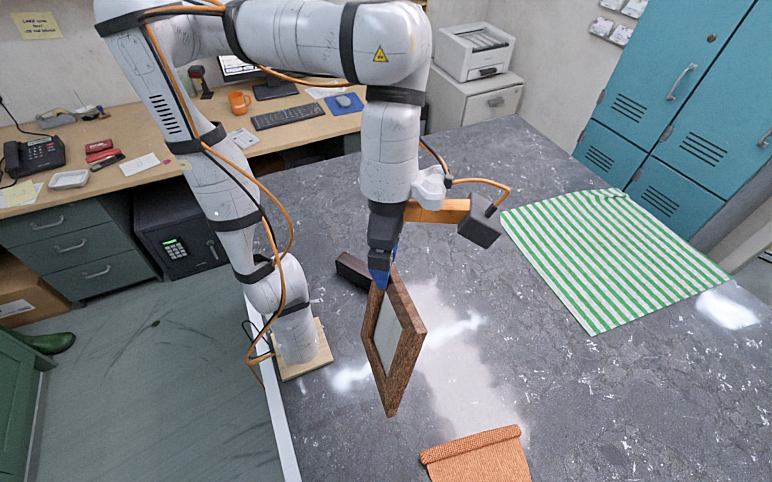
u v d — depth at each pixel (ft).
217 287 6.749
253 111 6.281
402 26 1.050
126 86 6.265
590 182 4.373
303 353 2.696
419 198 1.425
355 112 6.279
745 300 3.283
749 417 2.627
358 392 2.727
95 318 6.309
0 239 4.946
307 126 5.975
